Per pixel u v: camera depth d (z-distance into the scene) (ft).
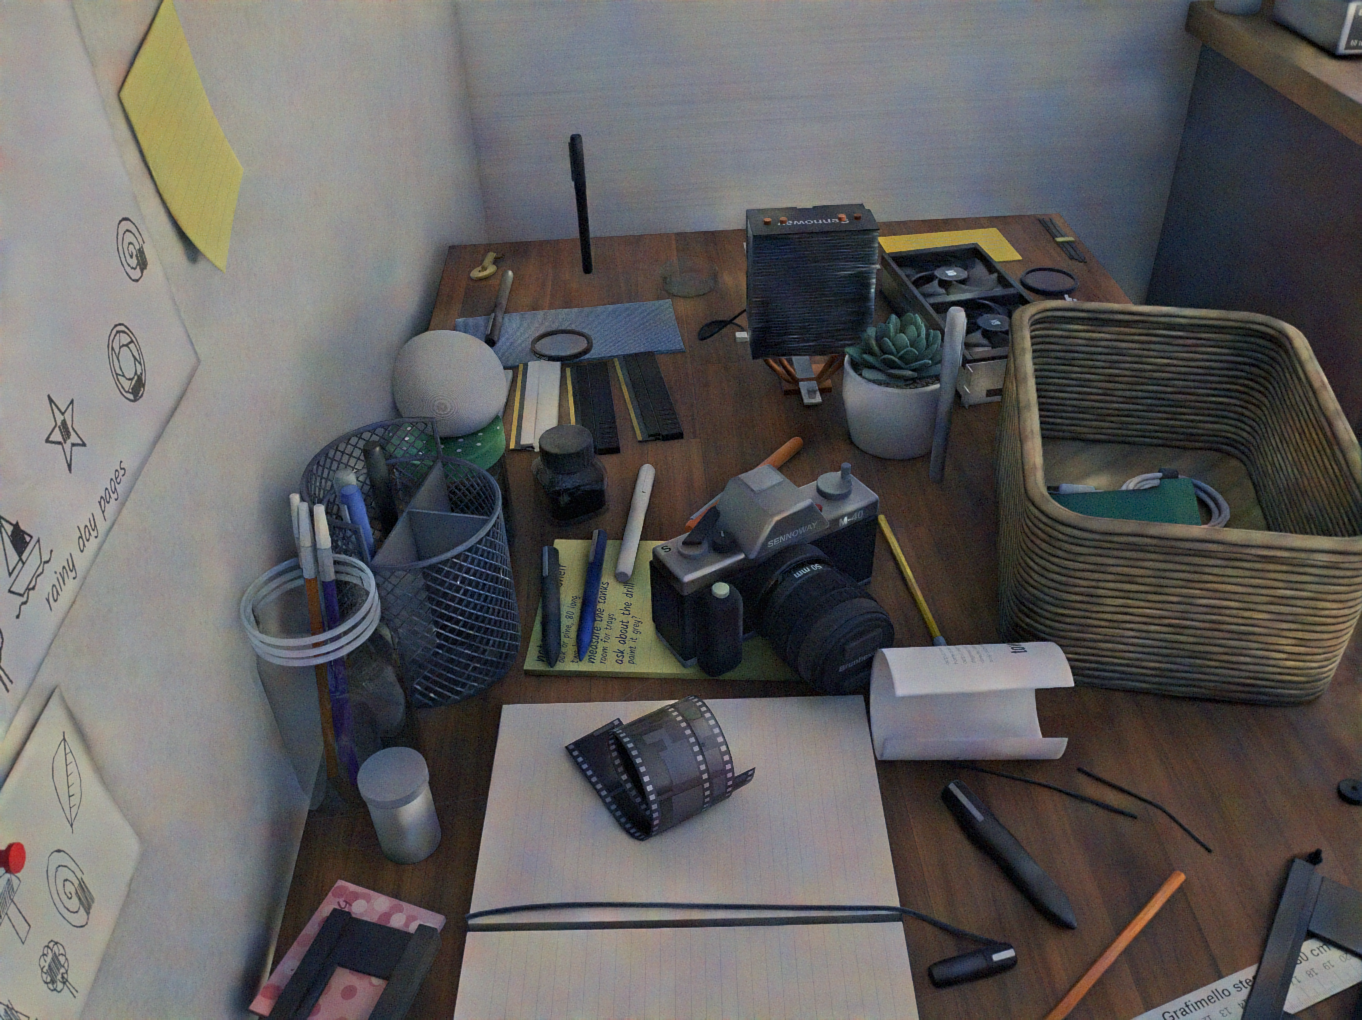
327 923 1.790
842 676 2.105
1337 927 1.742
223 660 1.813
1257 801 1.959
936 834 1.933
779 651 2.150
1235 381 2.625
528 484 2.785
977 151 5.254
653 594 2.260
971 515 2.629
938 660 1.984
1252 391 2.615
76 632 1.353
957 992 1.703
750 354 3.254
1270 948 1.706
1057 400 2.744
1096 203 5.441
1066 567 2.021
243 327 1.998
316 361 2.438
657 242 3.885
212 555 1.795
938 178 5.324
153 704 1.549
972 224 3.922
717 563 2.133
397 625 2.129
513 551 2.581
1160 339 2.600
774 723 2.105
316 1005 1.703
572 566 2.506
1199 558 1.952
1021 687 1.949
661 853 1.885
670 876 1.849
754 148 5.189
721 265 3.724
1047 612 2.097
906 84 5.050
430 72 4.056
